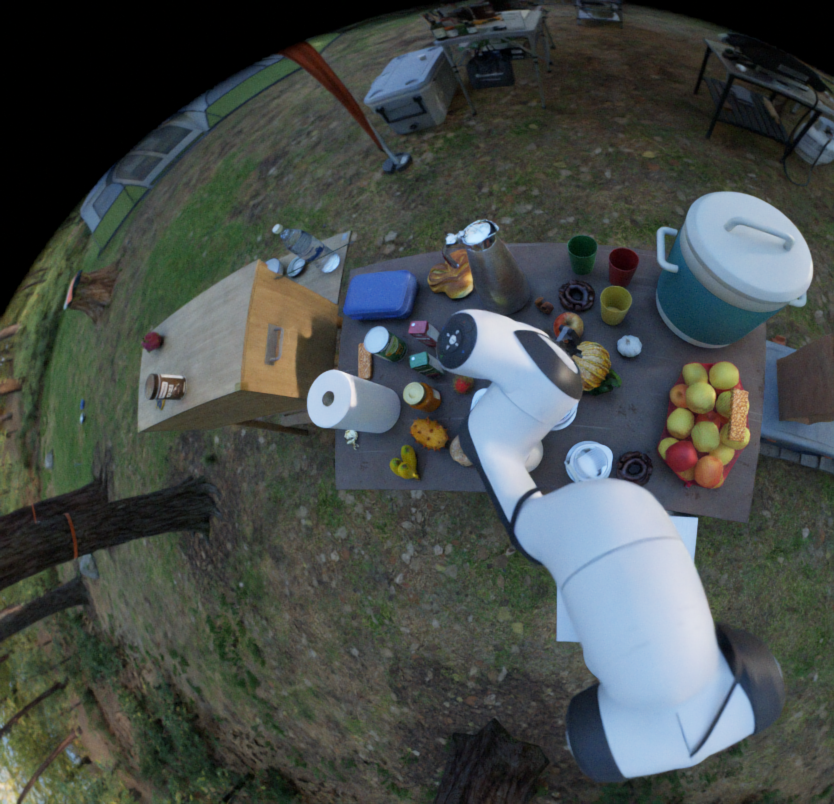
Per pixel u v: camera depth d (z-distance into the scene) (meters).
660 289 0.573
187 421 0.776
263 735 2.947
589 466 0.805
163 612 2.609
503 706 2.206
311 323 0.763
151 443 1.869
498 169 1.006
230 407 0.757
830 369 0.652
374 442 0.867
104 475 2.117
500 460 0.379
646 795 2.166
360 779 2.848
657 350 0.694
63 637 4.589
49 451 2.137
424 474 0.885
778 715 0.236
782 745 2.078
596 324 0.691
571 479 0.844
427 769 2.589
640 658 0.204
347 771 2.839
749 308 0.421
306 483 1.831
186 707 3.233
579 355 0.535
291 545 2.003
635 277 0.626
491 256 0.465
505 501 0.345
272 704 2.676
